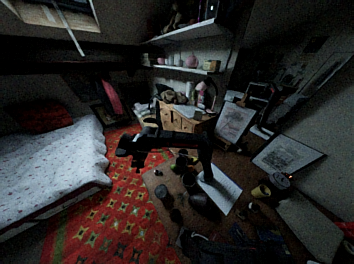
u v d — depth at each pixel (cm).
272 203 55.4
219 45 67.1
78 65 111.0
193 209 52.2
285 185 50.0
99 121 205.7
